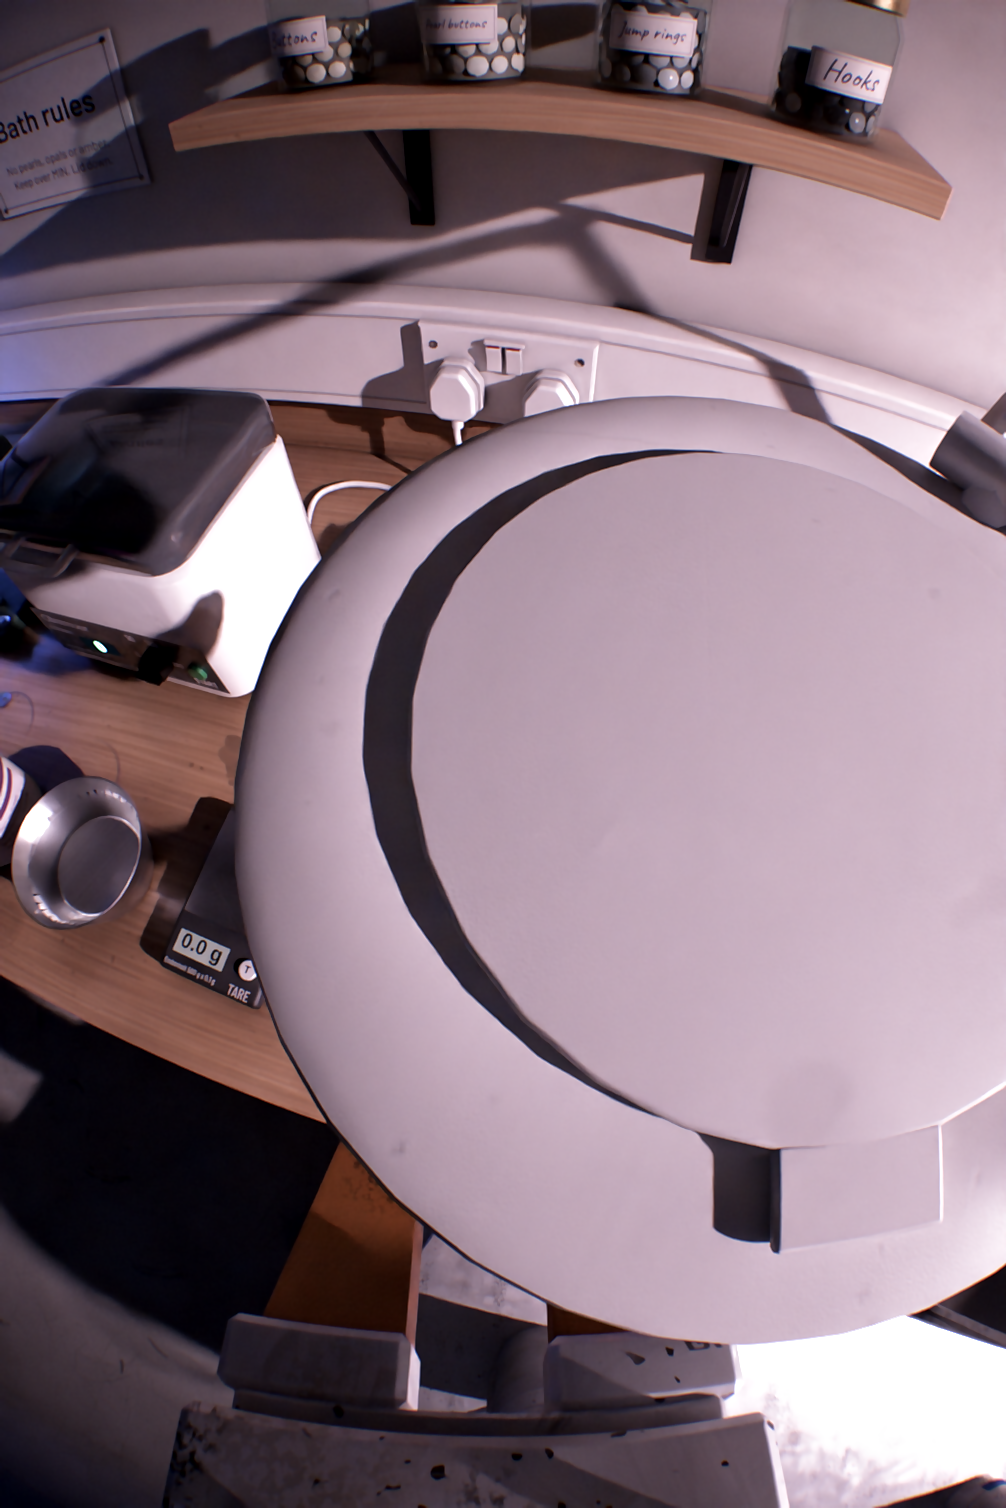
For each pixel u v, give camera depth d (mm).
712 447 123
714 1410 60
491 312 445
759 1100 67
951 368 409
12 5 220
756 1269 60
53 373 557
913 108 255
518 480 116
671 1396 63
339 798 87
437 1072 71
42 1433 694
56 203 403
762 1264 60
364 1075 71
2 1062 1100
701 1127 66
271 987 76
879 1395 438
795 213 349
